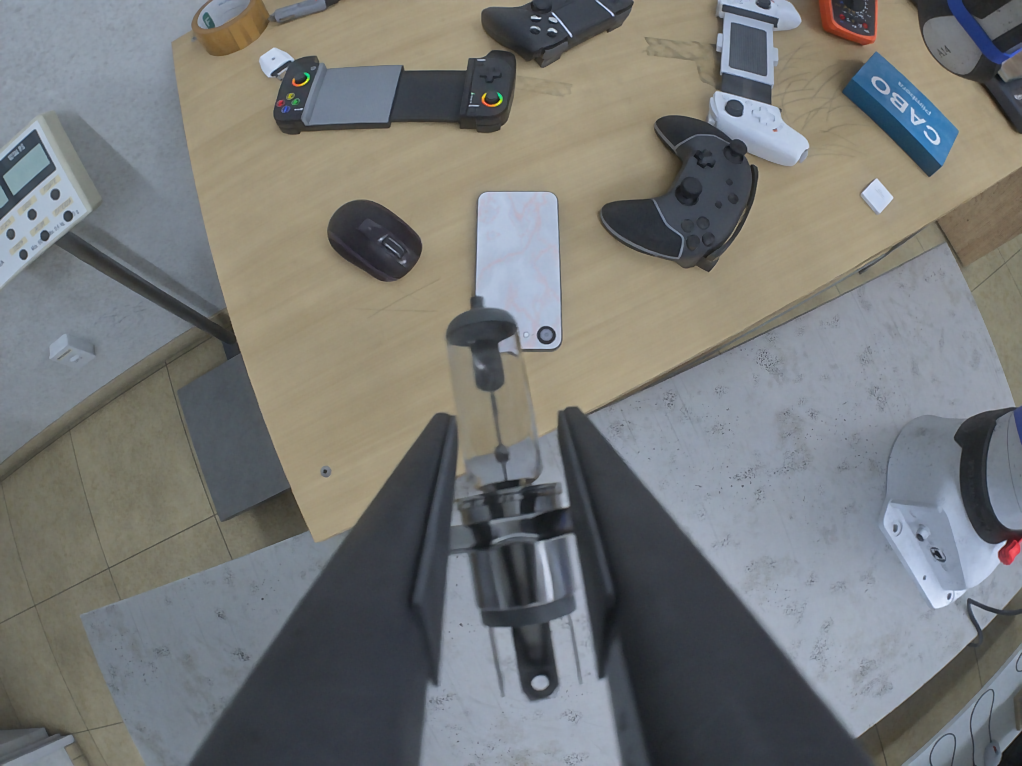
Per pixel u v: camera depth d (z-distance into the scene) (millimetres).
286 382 446
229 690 443
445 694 444
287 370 448
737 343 1316
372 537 70
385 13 529
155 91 613
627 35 515
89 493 1268
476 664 449
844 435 481
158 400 1317
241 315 459
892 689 423
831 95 501
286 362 449
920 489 415
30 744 988
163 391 1322
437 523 77
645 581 59
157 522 1252
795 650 441
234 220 478
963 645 426
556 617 105
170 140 720
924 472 417
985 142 495
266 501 1224
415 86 490
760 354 498
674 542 65
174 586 464
